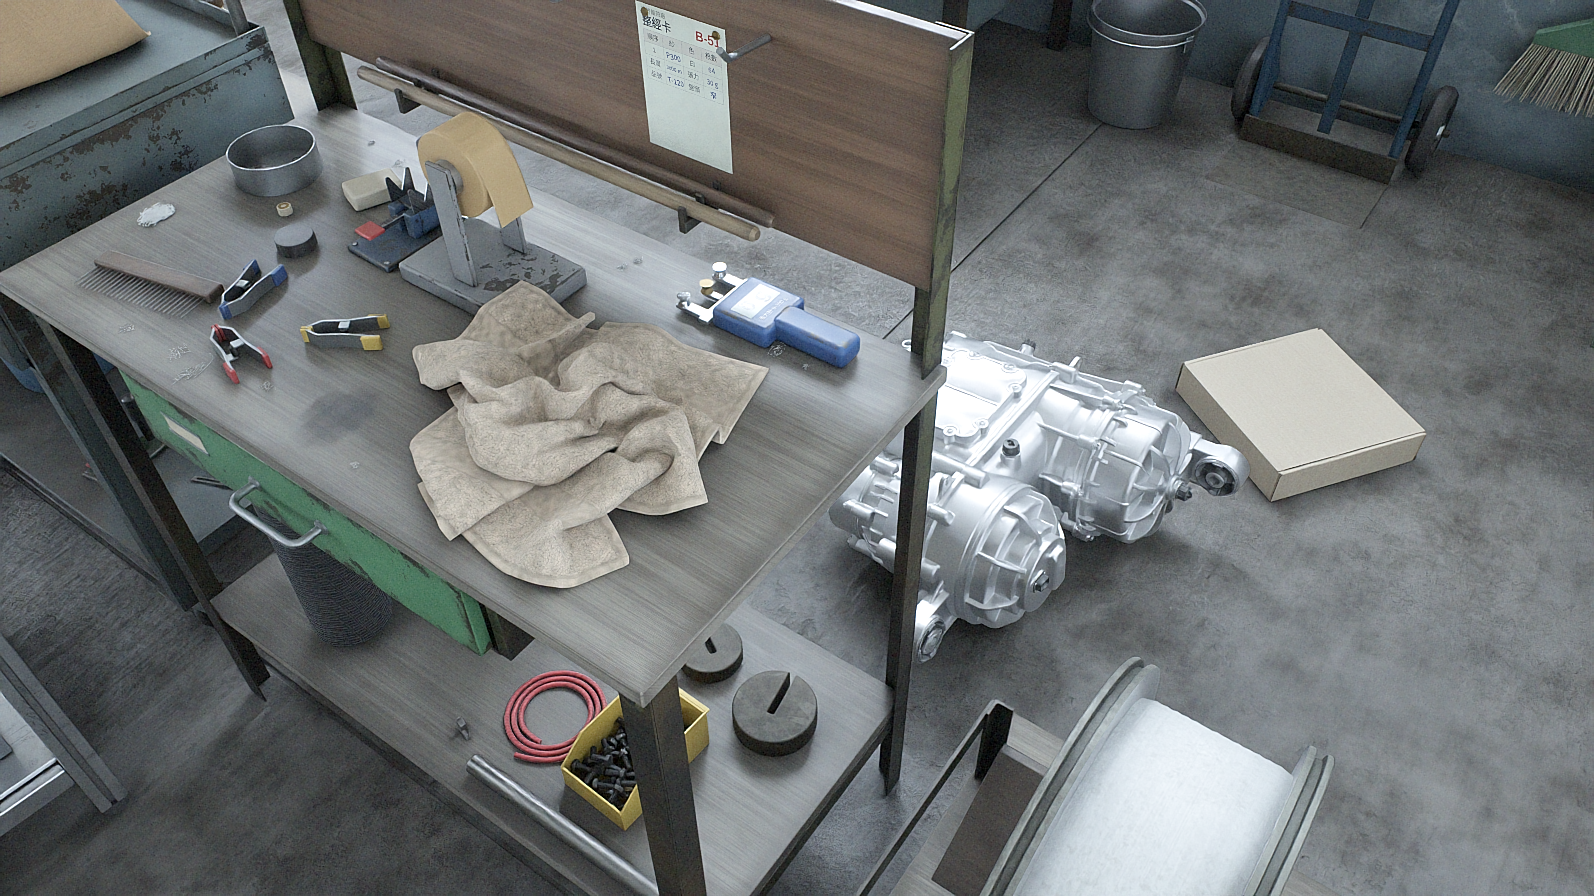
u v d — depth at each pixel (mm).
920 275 1117
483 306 1216
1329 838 1688
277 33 3429
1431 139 2734
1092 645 1922
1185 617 1958
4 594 2019
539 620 975
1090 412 1924
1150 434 1870
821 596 1997
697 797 1501
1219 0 3043
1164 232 2706
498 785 1490
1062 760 1036
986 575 1778
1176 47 2847
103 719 1846
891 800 1736
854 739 1556
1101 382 1987
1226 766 1086
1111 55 2899
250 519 1154
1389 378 2357
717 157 1183
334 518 1115
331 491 1078
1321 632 1935
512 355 1137
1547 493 2140
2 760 1629
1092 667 1893
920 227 1082
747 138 1144
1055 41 3288
